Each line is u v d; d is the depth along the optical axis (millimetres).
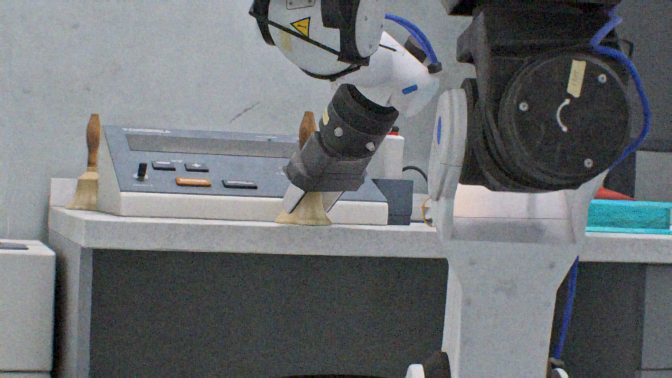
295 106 2336
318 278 2353
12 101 2182
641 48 2344
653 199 2566
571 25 1169
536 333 1343
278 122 2326
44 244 2201
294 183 1678
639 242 1862
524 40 1133
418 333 2414
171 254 2269
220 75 2293
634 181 2378
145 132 1978
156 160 1870
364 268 2379
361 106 1607
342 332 2368
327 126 1642
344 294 2368
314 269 2350
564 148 1073
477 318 1337
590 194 1292
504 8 1236
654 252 1870
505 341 1345
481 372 1353
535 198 1373
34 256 1833
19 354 1828
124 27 2239
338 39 1330
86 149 2222
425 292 2417
